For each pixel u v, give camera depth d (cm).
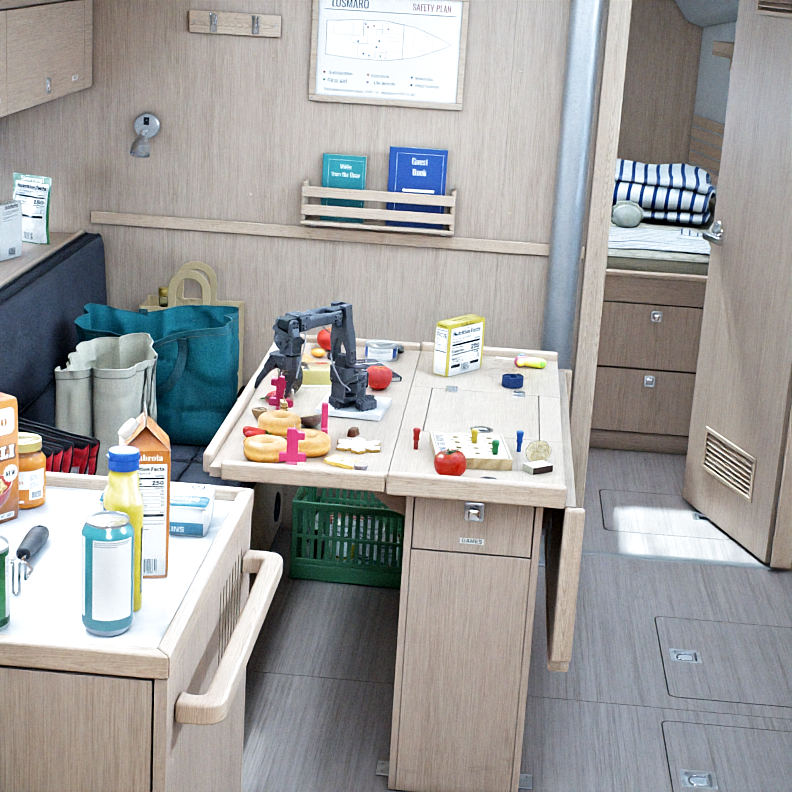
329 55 455.0
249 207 469.4
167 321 433.1
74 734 200.6
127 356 403.6
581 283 467.7
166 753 200.7
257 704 384.0
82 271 449.5
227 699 205.7
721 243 502.7
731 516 508.5
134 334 402.8
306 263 472.7
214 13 453.6
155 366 390.1
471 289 470.8
